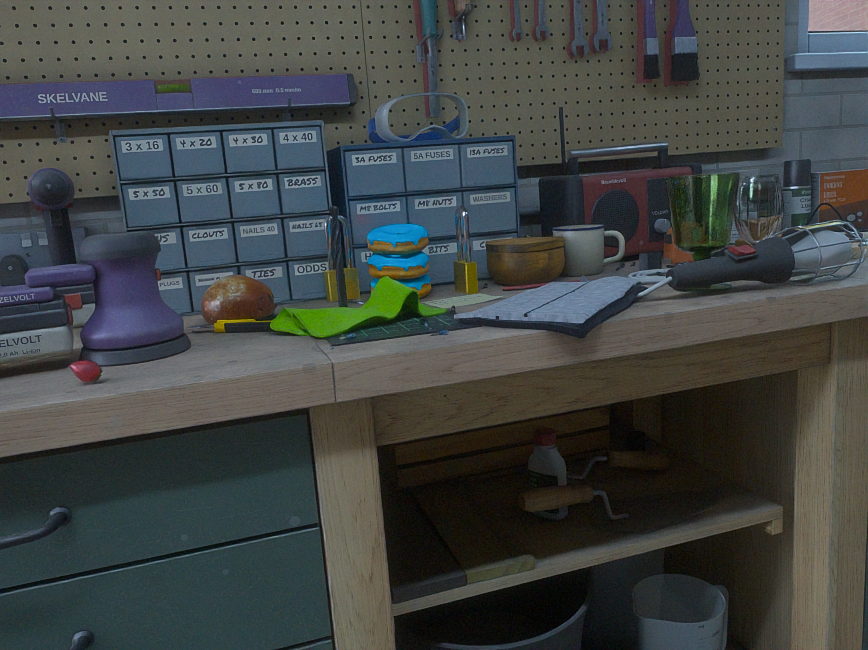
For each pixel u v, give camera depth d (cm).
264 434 77.6
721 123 154.5
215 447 76.2
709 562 144.8
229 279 103.3
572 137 144.5
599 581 131.7
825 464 104.5
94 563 74.3
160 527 75.8
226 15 121.6
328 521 81.2
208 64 122.0
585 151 134.0
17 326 78.1
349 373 76.1
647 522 111.3
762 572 130.4
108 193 120.5
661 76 148.4
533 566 101.0
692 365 94.2
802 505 109.7
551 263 114.6
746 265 94.7
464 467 130.2
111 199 123.0
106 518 74.0
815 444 105.8
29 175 116.5
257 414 73.8
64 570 73.5
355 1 127.6
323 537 81.6
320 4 125.9
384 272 107.6
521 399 87.3
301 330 90.4
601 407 137.4
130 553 75.3
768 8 153.5
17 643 73.3
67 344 80.5
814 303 93.6
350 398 76.5
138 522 75.0
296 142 113.0
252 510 78.5
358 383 76.5
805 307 93.3
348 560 82.7
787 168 156.4
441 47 133.6
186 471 75.7
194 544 77.2
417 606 96.6
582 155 133.9
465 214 110.5
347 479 81.1
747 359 96.8
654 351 92.1
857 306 95.9
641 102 147.9
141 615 76.6
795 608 113.9
